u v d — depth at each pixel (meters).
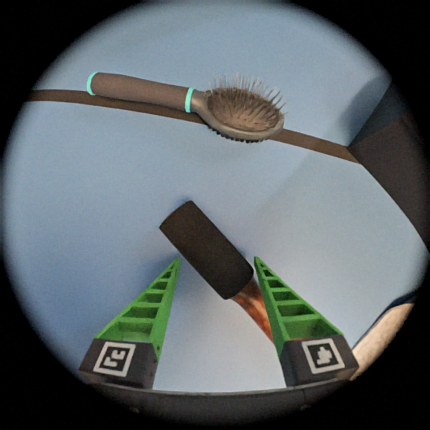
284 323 0.113
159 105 0.220
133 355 0.091
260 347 0.198
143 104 0.219
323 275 0.211
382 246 0.220
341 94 0.239
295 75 0.237
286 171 0.221
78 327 0.188
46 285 0.190
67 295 0.191
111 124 0.214
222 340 0.197
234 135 0.197
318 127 0.230
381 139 0.181
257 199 0.215
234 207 0.213
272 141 0.224
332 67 0.244
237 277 0.165
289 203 0.217
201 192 0.212
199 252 0.165
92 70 0.220
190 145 0.217
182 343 0.194
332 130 0.231
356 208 0.222
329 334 0.105
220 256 0.165
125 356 0.090
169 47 0.230
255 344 0.198
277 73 0.235
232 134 0.196
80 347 0.185
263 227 0.212
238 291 0.164
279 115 0.198
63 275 0.193
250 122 0.191
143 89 0.186
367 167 0.223
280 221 0.214
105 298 0.194
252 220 0.212
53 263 0.193
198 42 0.234
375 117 0.211
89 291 0.193
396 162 0.185
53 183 0.203
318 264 0.212
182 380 0.189
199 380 0.190
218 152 0.218
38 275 0.190
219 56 0.233
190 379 0.190
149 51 0.228
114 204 0.205
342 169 0.226
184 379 0.189
